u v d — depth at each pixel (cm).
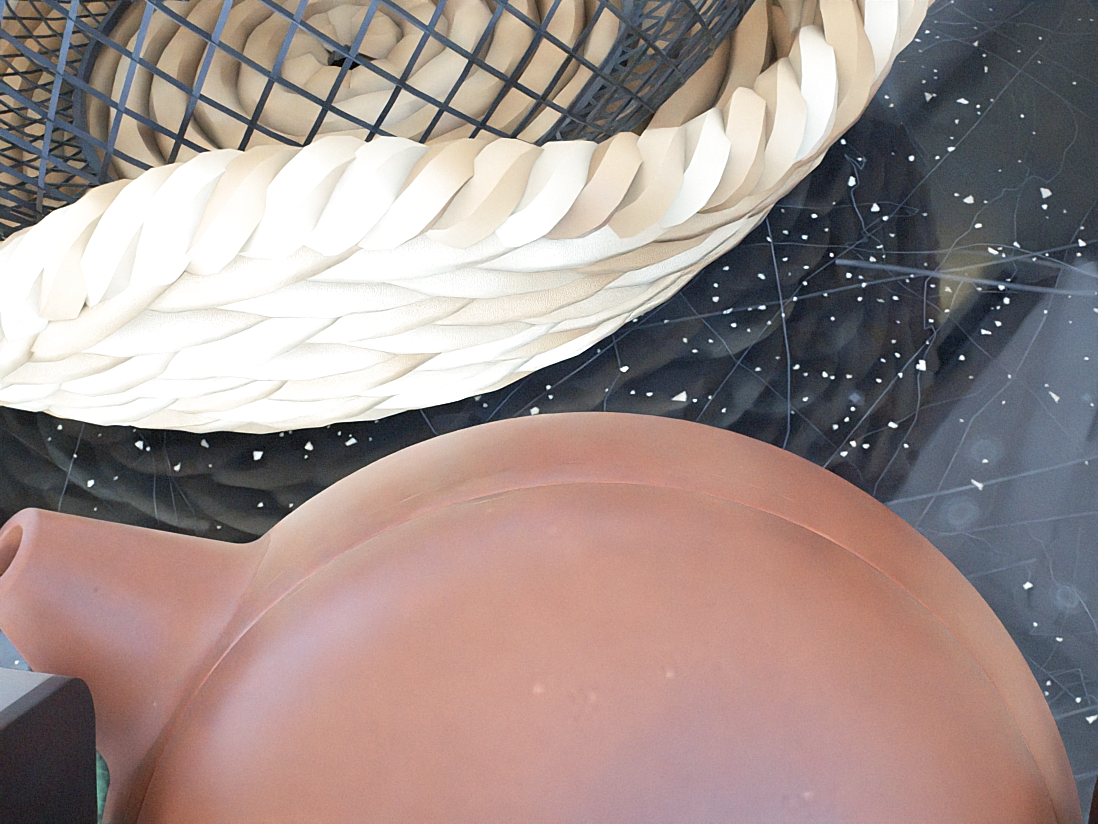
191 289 17.1
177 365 19.8
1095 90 29.8
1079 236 27.3
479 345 22.1
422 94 18.8
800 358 26.4
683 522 8.8
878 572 9.2
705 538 8.6
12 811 8.0
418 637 8.2
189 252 16.2
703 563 8.4
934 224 28.0
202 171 16.1
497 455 10.2
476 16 31.9
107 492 26.5
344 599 8.6
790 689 8.0
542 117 29.5
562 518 8.8
